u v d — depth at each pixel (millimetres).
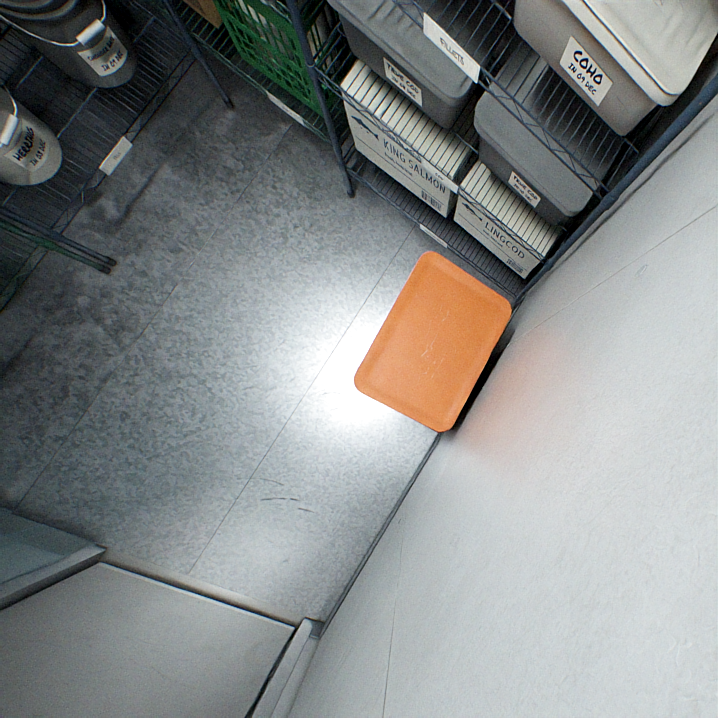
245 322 1322
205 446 1310
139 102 1187
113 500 1238
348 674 665
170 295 1248
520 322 1219
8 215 886
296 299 1367
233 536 1357
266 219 1320
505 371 946
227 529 1349
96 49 914
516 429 558
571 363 494
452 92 819
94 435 1210
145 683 957
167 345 1255
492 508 459
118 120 1174
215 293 1287
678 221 426
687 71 593
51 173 971
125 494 1247
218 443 1321
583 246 924
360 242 1422
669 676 151
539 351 713
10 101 860
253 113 1286
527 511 362
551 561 276
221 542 1346
